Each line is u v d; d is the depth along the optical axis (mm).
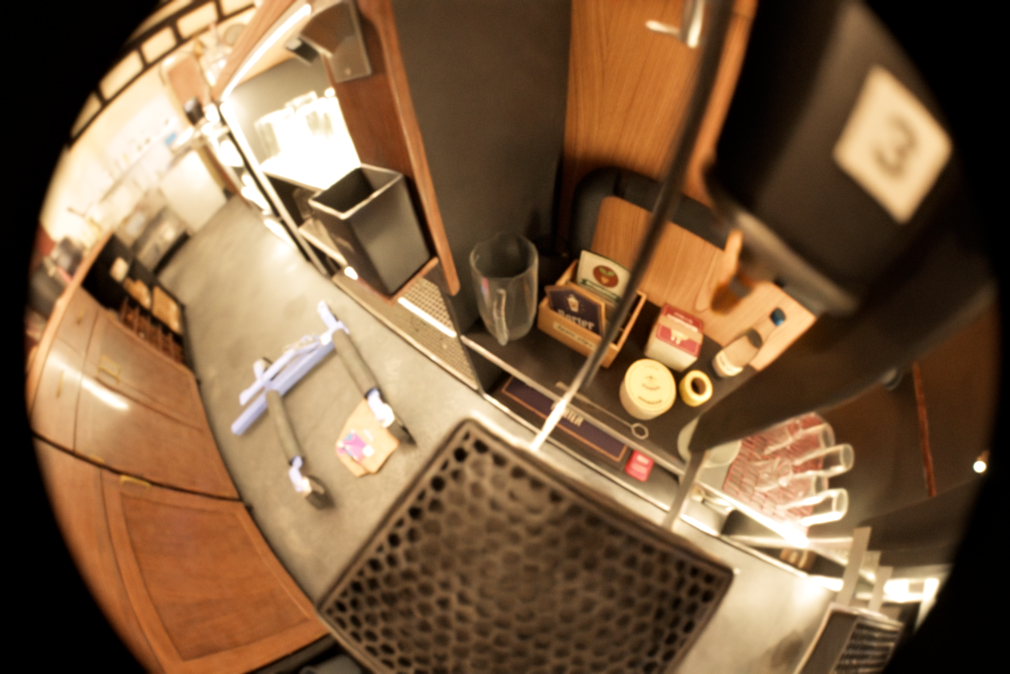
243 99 403
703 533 703
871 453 247
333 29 97
